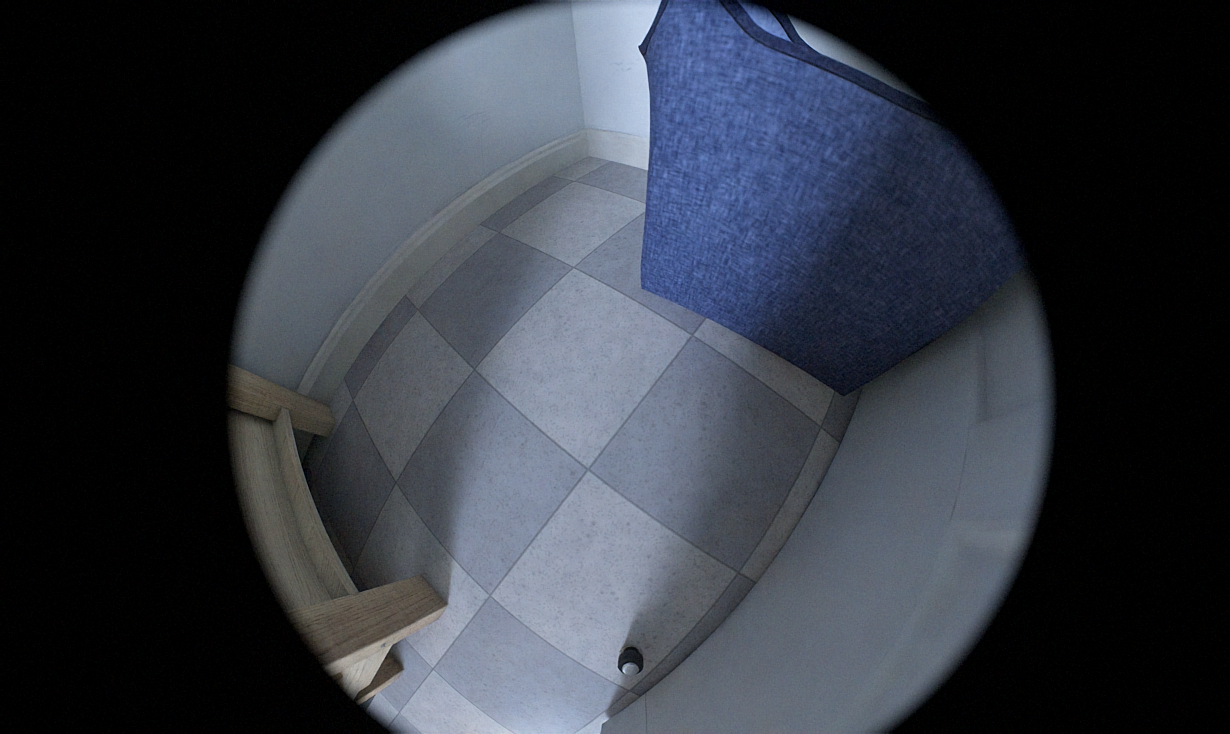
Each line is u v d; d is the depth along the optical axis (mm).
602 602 302
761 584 288
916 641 73
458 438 364
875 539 175
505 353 406
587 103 443
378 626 152
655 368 398
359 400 380
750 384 392
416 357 406
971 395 136
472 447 361
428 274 470
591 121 499
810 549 257
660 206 279
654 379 393
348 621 123
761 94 117
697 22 75
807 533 287
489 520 331
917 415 211
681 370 398
